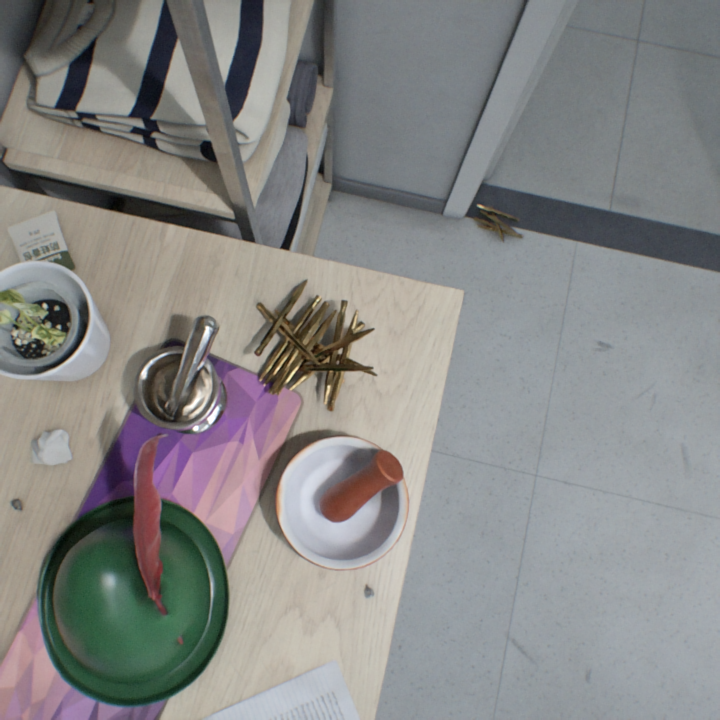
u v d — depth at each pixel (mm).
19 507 718
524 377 1595
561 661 1463
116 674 641
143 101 726
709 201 1691
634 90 1755
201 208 780
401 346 760
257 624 698
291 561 711
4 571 707
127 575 588
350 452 701
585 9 1805
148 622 606
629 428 1570
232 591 704
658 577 1501
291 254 783
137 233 787
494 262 1654
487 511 1529
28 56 758
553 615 1483
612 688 1452
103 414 743
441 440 1562
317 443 663
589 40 1786
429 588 1493
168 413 676
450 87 1206
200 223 1086
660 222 1679
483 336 1615
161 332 762
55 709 677
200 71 513
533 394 1586
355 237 1666
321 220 1567
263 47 735
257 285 775
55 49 748
